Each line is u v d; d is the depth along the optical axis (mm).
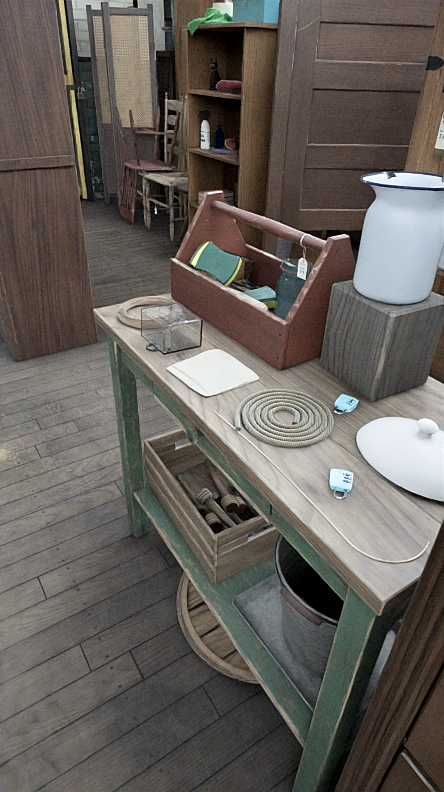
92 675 1221
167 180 3955
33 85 1930
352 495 692
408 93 2524
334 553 612
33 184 2099
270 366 978
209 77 3137
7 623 1327
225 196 3375
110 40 4074
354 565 596
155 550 1534
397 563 600
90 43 4346
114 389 1290
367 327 841
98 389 2263
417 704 539
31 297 2328
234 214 1100
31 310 2358
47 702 1168
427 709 527
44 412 2109
